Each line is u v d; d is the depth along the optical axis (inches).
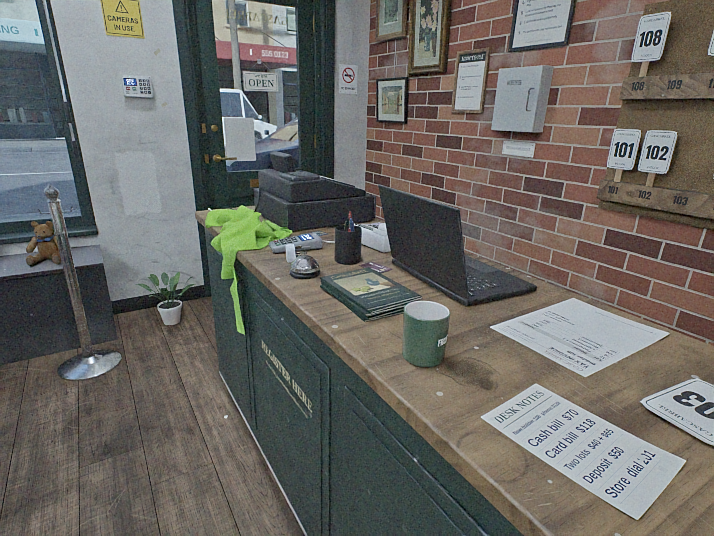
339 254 49.40
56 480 65.06
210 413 79.43
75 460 68.68
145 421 77.19
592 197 79.21
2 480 65.00
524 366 30.52
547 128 84.55
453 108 103.81
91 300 97.88
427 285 44.19
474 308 39.27
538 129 84.69
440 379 28.83
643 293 74.47
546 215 87.81
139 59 101.28
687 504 20.13
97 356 92.94
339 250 49.23
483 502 23.59
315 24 120.97
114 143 103.87
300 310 38.90
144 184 109.89
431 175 115.18
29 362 94.06
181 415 78.80
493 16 90.94
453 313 38.22
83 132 100.12
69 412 79.18
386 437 31.12
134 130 105.14
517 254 95.50
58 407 80.43
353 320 36.59
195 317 115.09
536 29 82.99
